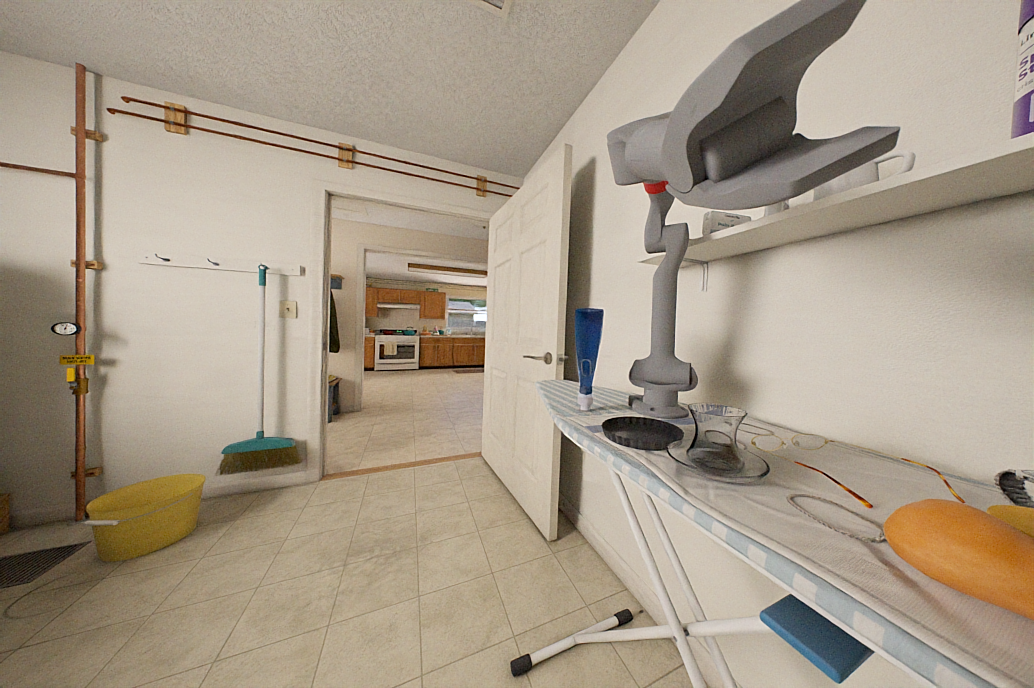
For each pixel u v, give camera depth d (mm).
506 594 929
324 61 1144
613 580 990
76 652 740
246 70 1192
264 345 1430
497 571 1017
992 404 377
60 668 705
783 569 210
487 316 1892
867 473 350
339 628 813
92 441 1258
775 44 143
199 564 1019
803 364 558
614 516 1047
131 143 1271
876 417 469
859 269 492
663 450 406
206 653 744
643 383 592
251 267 1431
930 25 430
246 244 1435
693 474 338
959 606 178
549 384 897
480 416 2836
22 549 1068
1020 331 361
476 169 1866
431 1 926
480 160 1788
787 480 329
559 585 966
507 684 692
